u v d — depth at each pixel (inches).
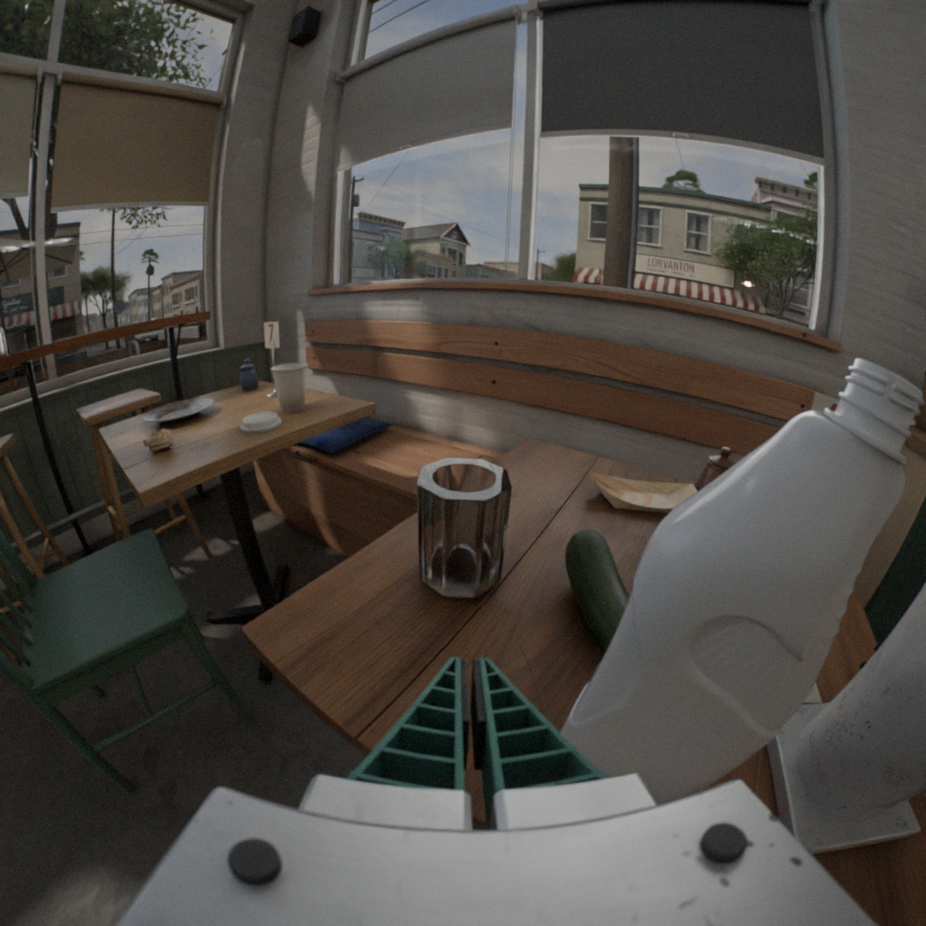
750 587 3.32
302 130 53.00
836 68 13.50
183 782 19.80
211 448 24.07
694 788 4.47
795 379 31.75
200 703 28.93
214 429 27.87
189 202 50.77
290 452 56.51
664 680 4.27
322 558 56.63
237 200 58.26
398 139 48.12
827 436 2.78
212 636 38.24
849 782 3.33
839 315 26.76
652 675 4.39
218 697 30.43
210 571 49.51
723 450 18.19
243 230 62.78
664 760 4.63
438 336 53.58
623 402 43.34
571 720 6.13
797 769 4.93
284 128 54.94
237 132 49.83
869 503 2.46
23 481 33.62
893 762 2.61
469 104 40.44
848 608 10.46
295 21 37.87
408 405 62.25
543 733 2.73
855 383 2.57
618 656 4.91
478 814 5.93
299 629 10.81
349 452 52.92
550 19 28.40
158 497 18.51
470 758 7.36
